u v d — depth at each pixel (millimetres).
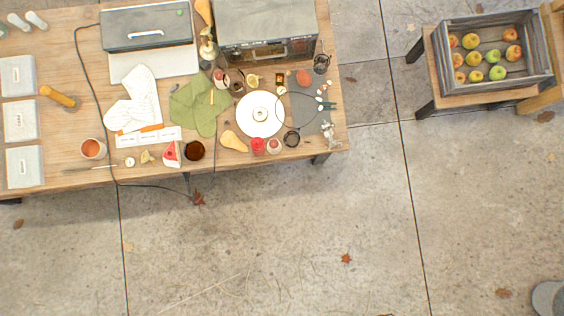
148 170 1938
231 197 2762
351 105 2831
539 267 2720
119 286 2701
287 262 2719
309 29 1670
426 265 2719
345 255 2721
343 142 1954
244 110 1960
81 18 2014
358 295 2698
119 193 2764
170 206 2755
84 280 2705
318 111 1954
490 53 2354
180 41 1938
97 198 2760
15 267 2712
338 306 2691
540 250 2731
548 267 2720
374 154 2795
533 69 2351
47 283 2702
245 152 1948
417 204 2760
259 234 2737
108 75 1985
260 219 2748
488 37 2422
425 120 2820
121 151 1947
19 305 2688
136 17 1935
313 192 2767
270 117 1959
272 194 2765
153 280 2705
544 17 2435
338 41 2876
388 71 2855
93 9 2019
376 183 2774
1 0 2901
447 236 2739
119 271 2711
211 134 1950
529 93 2400
